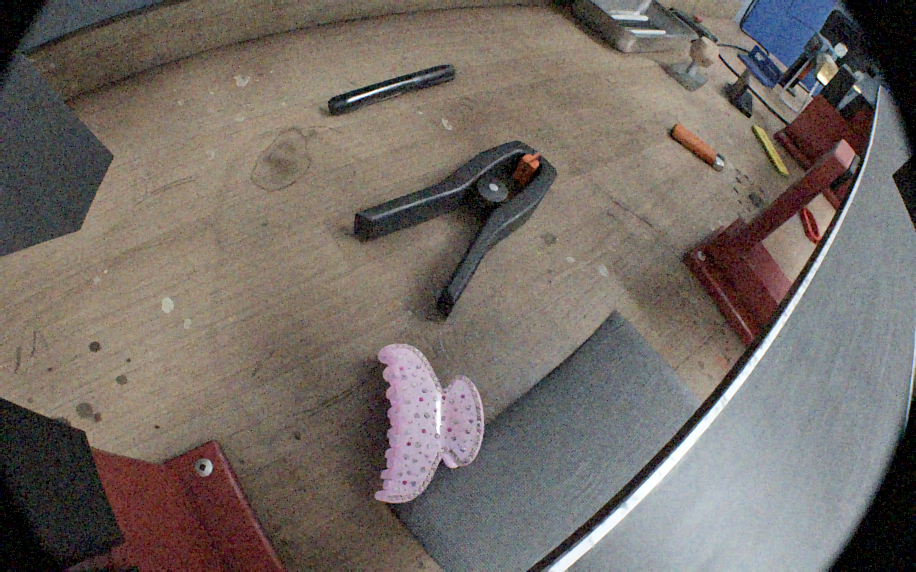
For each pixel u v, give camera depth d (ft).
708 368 0.971
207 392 0.694
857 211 0.546
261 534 0.572
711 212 1.297
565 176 1.184
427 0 1.474
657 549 0.213
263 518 0.615
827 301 0.382
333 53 1.248
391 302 0.870
